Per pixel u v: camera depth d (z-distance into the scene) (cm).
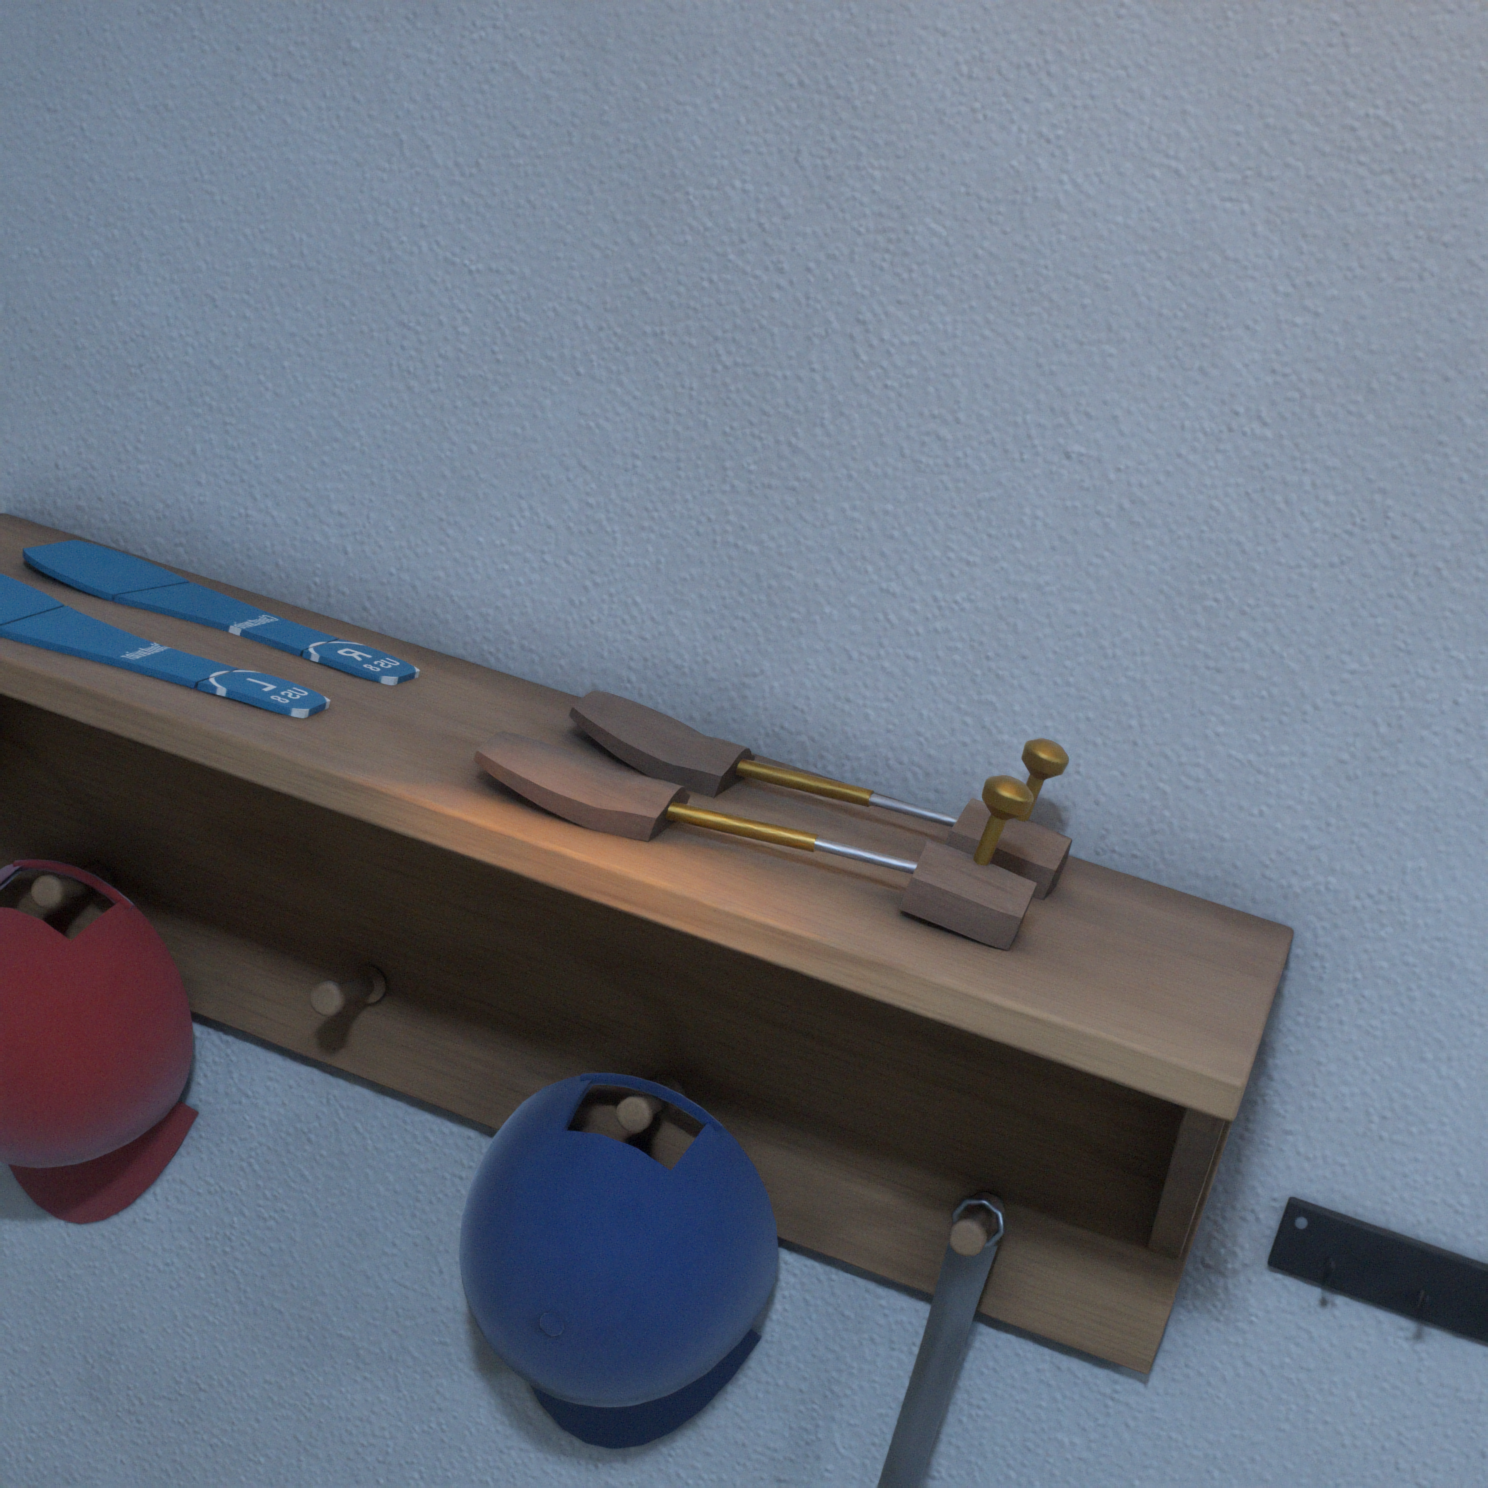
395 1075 134.3
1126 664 117.0
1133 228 112.8
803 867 107.4
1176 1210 112.5
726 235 120.0
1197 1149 103.3
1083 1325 122.5
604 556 125.7
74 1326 148.4
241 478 132.5
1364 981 115.8
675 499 123.7
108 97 130.9
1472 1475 118.4
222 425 132.3
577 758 108.6
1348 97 108.1
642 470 124.0
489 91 123.0
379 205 126.4
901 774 122.2
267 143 128.0
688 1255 119.8
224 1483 146.6
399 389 128.0
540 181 122.9
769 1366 131.5
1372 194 108.6
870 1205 125.5
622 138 120.9
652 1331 119.6
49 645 113.1
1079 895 113.1
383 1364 140.6
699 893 100.5
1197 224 111.7
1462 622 110.9
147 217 131.5
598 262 122.7
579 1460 137.1
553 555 126.7
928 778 121.7
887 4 114.8
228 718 109.1
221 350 131.4
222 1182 142.2
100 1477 150.1
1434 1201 116.5
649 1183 120.1
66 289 134.2
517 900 129.4
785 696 123.6
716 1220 121.2
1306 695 114.1
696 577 124.1
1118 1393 124.5
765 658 123.6
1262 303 111.3
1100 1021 96.5
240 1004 137.1
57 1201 146.0
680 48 118.9
